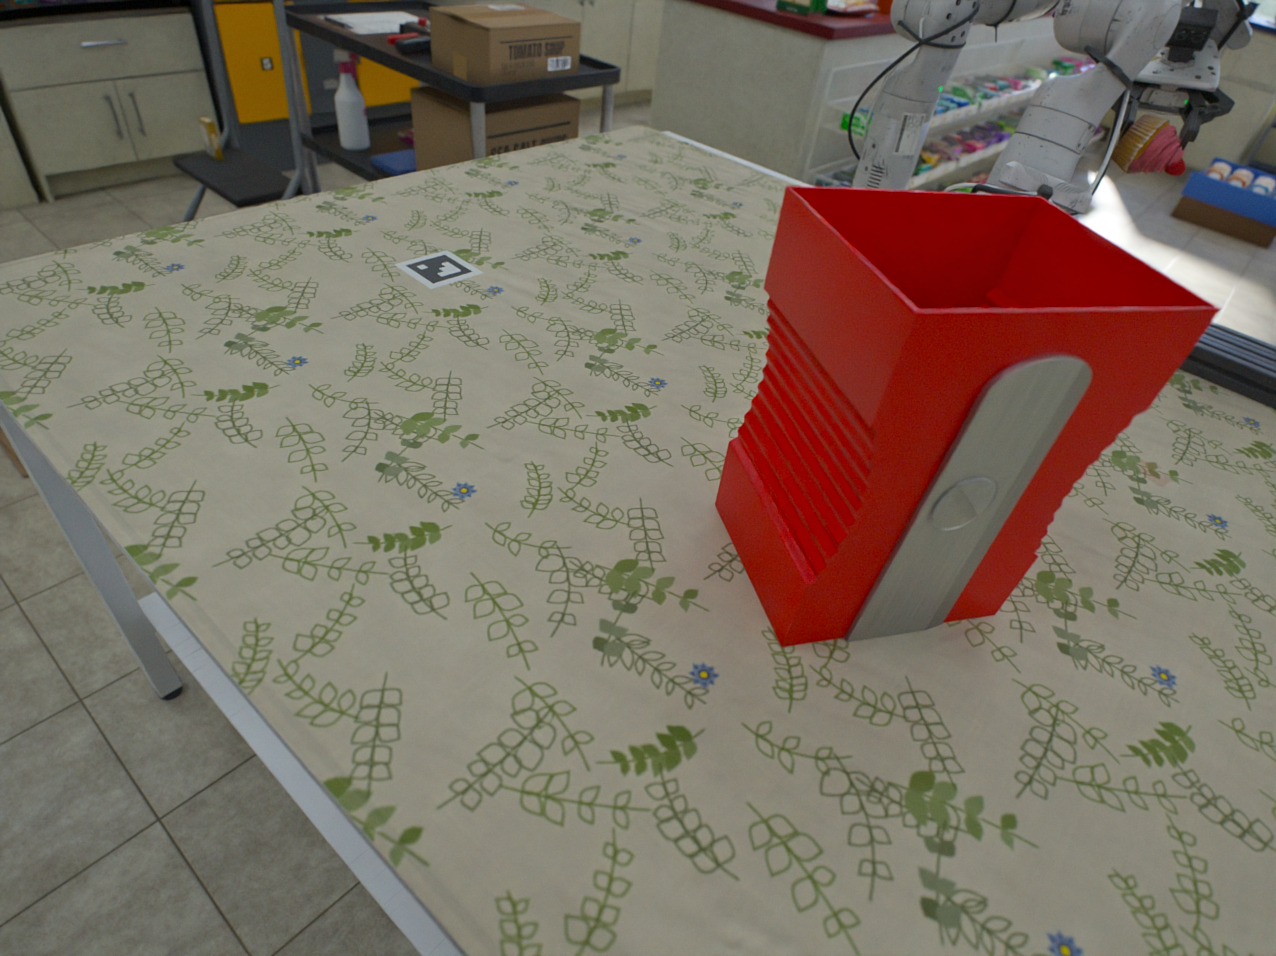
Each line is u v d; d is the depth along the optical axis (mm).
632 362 878
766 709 546
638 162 1417
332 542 614
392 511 649
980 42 3320
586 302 974
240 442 691
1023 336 416
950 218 555
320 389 766
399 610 571
